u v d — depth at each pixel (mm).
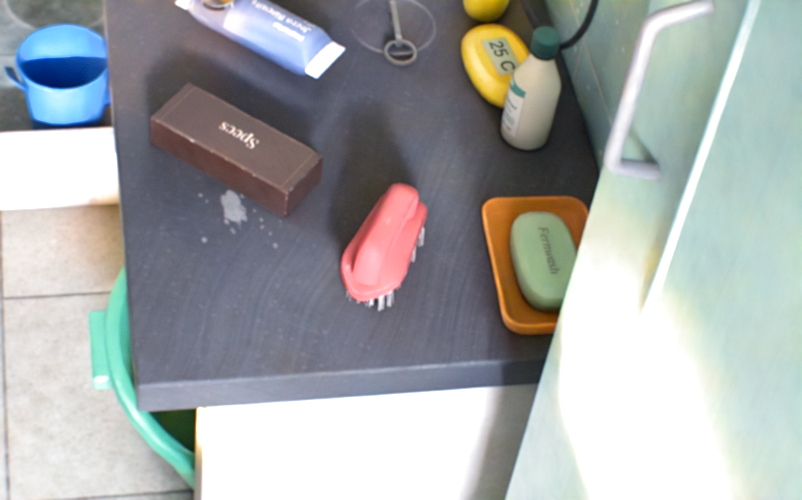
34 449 2062
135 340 1518
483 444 1656
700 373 1060
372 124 1715
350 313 1564
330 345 1538
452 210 1656
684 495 1102
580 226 1649
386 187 1665
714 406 1042
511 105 1683
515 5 1851
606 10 1663
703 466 1066
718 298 1023
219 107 1658
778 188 930
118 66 1727
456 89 1760
